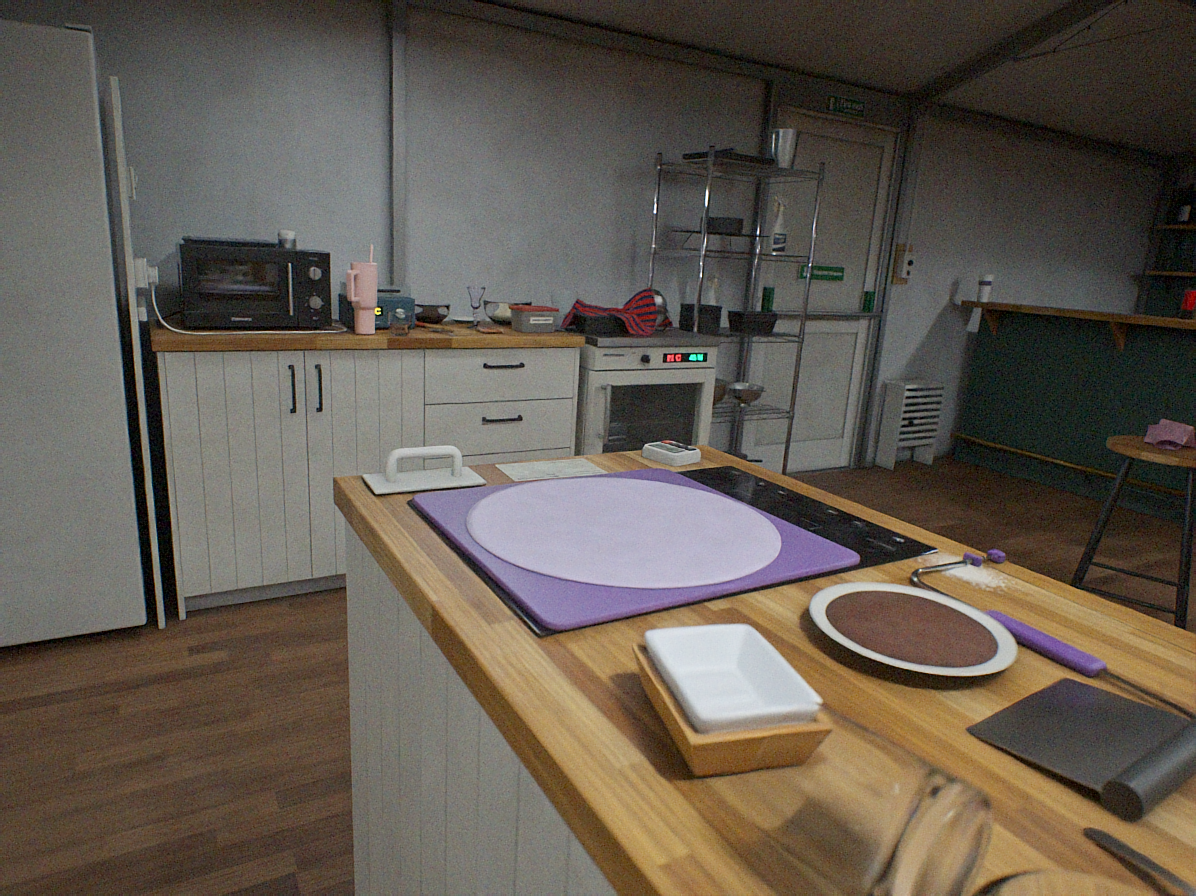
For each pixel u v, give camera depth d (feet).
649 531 2.862
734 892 1.306
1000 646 2.119
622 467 3.885
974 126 15.727
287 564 8.655
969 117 15.416
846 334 15.292
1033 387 15.832
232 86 9.224
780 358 14.583
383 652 3.043
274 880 4.989
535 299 11.885
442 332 9.342
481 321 10.993
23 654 7.407
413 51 10.140
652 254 12.171
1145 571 11.306
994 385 16.566
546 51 11.000
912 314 16.206
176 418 7.735
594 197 11.943
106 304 6.996
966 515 13.464
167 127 9.020
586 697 1.857
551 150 11.409
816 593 2.525
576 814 1.558
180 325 8.556
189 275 8.021
